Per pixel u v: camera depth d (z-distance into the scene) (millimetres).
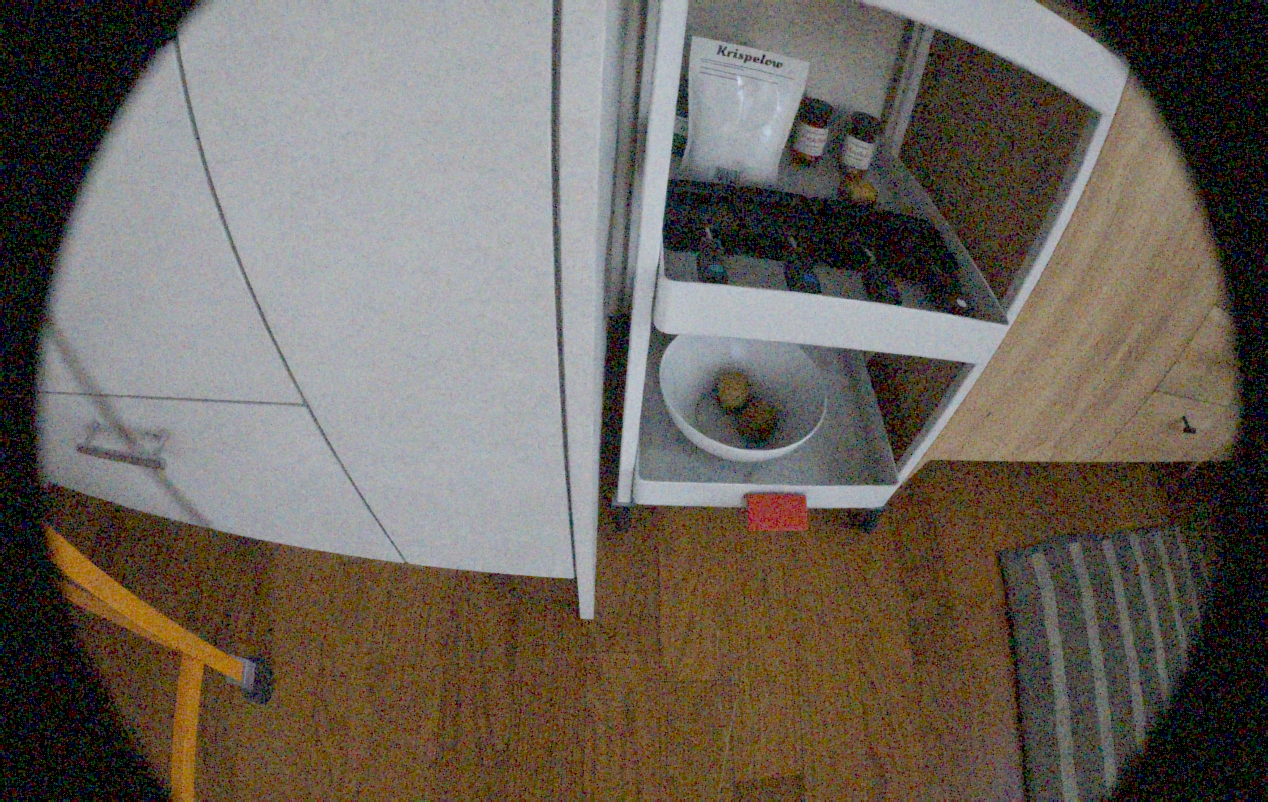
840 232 573
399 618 690
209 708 538
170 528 704
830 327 469
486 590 732
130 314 270
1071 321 492
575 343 316
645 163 374
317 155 208
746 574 776
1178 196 318
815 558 796
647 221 413
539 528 500
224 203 219
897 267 549
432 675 647
